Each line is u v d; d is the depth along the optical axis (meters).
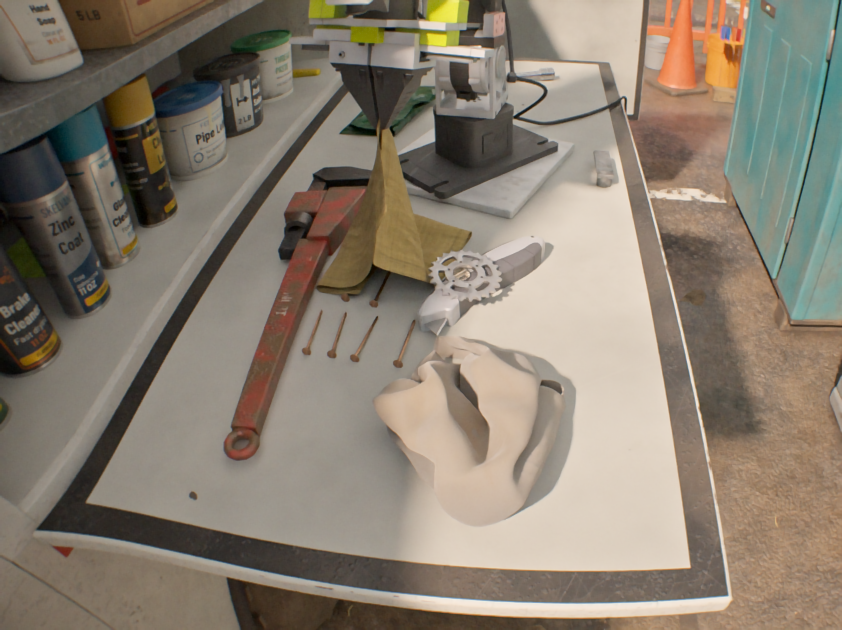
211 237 0.700
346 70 0.506
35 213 0.484
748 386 1.965
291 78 1.085
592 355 0.562
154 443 0.449
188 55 1.253
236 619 0.707
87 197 0.578
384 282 0.632
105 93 0.492
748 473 1.683
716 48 4.178
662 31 4.840
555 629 1.310
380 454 0.466
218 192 0.786
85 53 0.557
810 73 1.817
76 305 0.554
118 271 0.636
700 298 2.325
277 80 1.044
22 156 0.456
